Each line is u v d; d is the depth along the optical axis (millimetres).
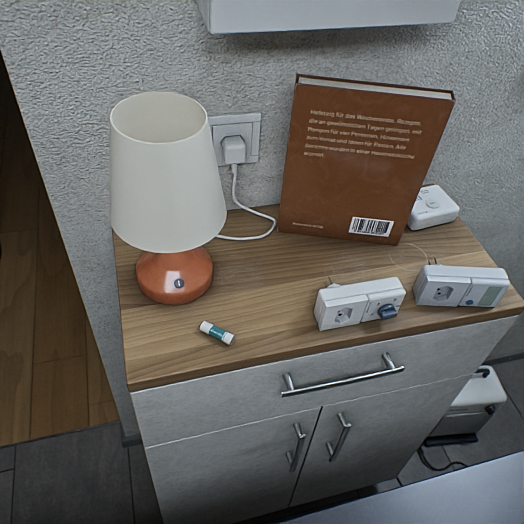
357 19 572
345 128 679
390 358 758
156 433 756
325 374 765
